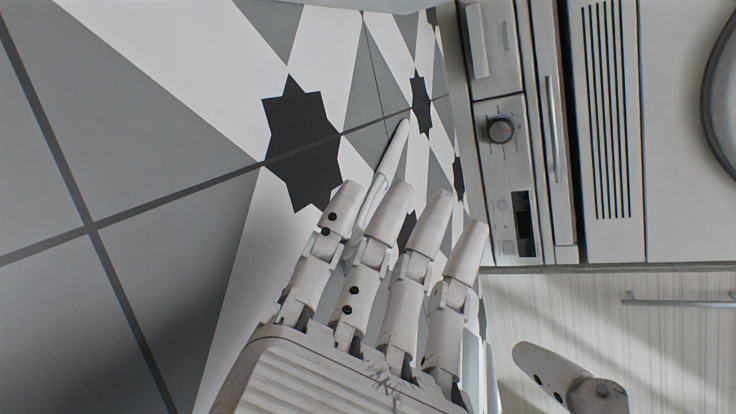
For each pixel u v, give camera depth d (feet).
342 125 0.875
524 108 2.445
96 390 0.373
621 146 2.320
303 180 0.717
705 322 2.439
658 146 2.242
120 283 0.402
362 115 0.976
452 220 1.736
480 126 2.583
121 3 0.431
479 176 2.711
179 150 0.482
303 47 0.759
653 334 2.588
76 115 0.379
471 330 1.882
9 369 0.316
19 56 0.342
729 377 2.491
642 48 2.122
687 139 2.178
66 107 0.372
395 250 1.093
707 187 2.215
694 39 2.025
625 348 2.693
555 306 2.792
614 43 2.165
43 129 0.353
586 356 2.825
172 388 0.444
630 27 2.117
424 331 1.254
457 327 0.499
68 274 0.361
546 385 0.405
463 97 2.577
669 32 2.055
